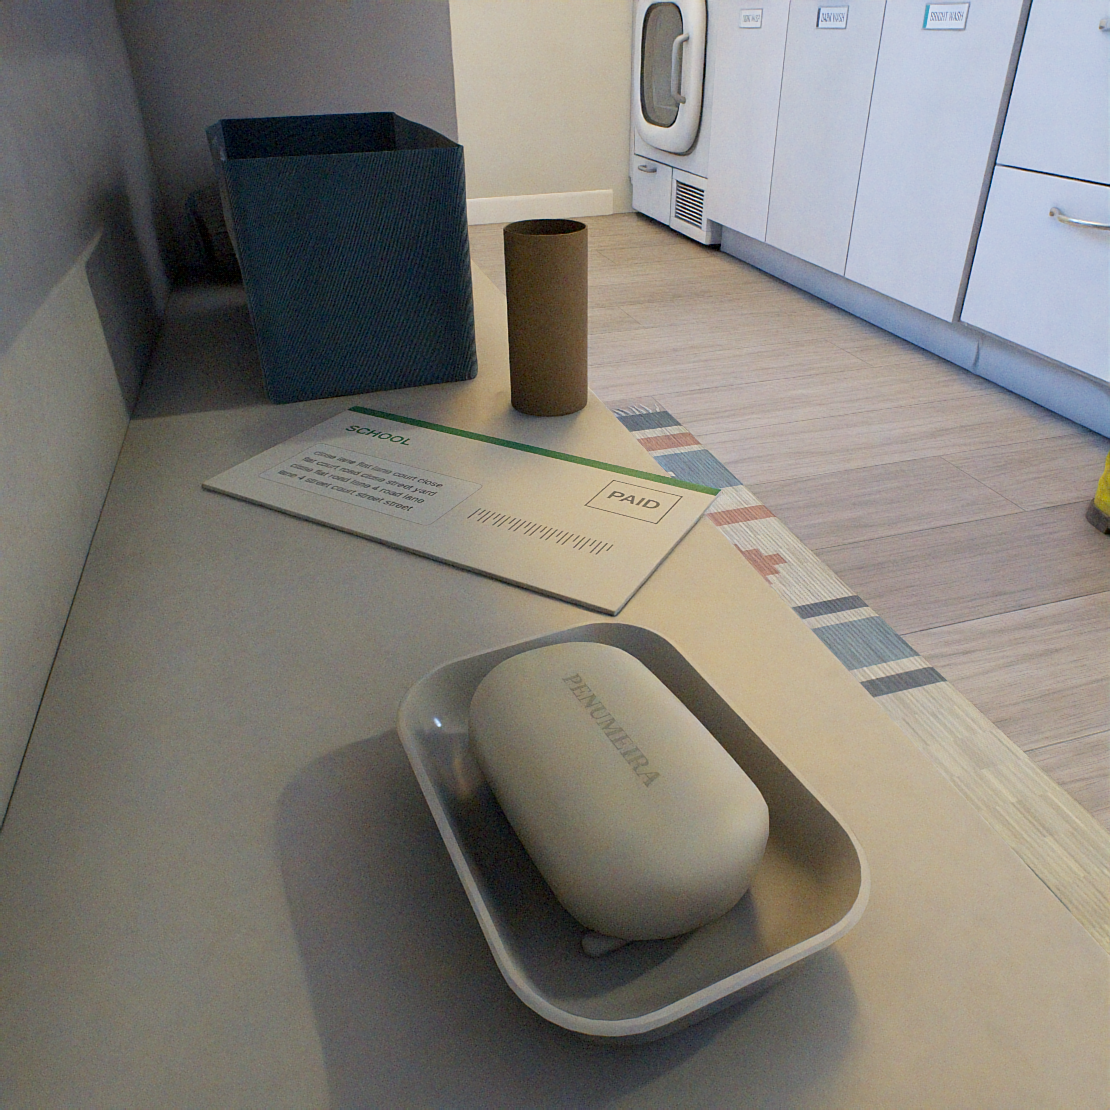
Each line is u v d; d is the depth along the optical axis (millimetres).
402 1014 196
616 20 2825
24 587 293
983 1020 193
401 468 430
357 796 252
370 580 349
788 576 1085
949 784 252
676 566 355
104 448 429
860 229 1847
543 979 193
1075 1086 181
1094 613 1016
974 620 1008
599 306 2128
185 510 402
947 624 1003
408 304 508
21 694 275
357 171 463
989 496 1265
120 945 212
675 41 2384
